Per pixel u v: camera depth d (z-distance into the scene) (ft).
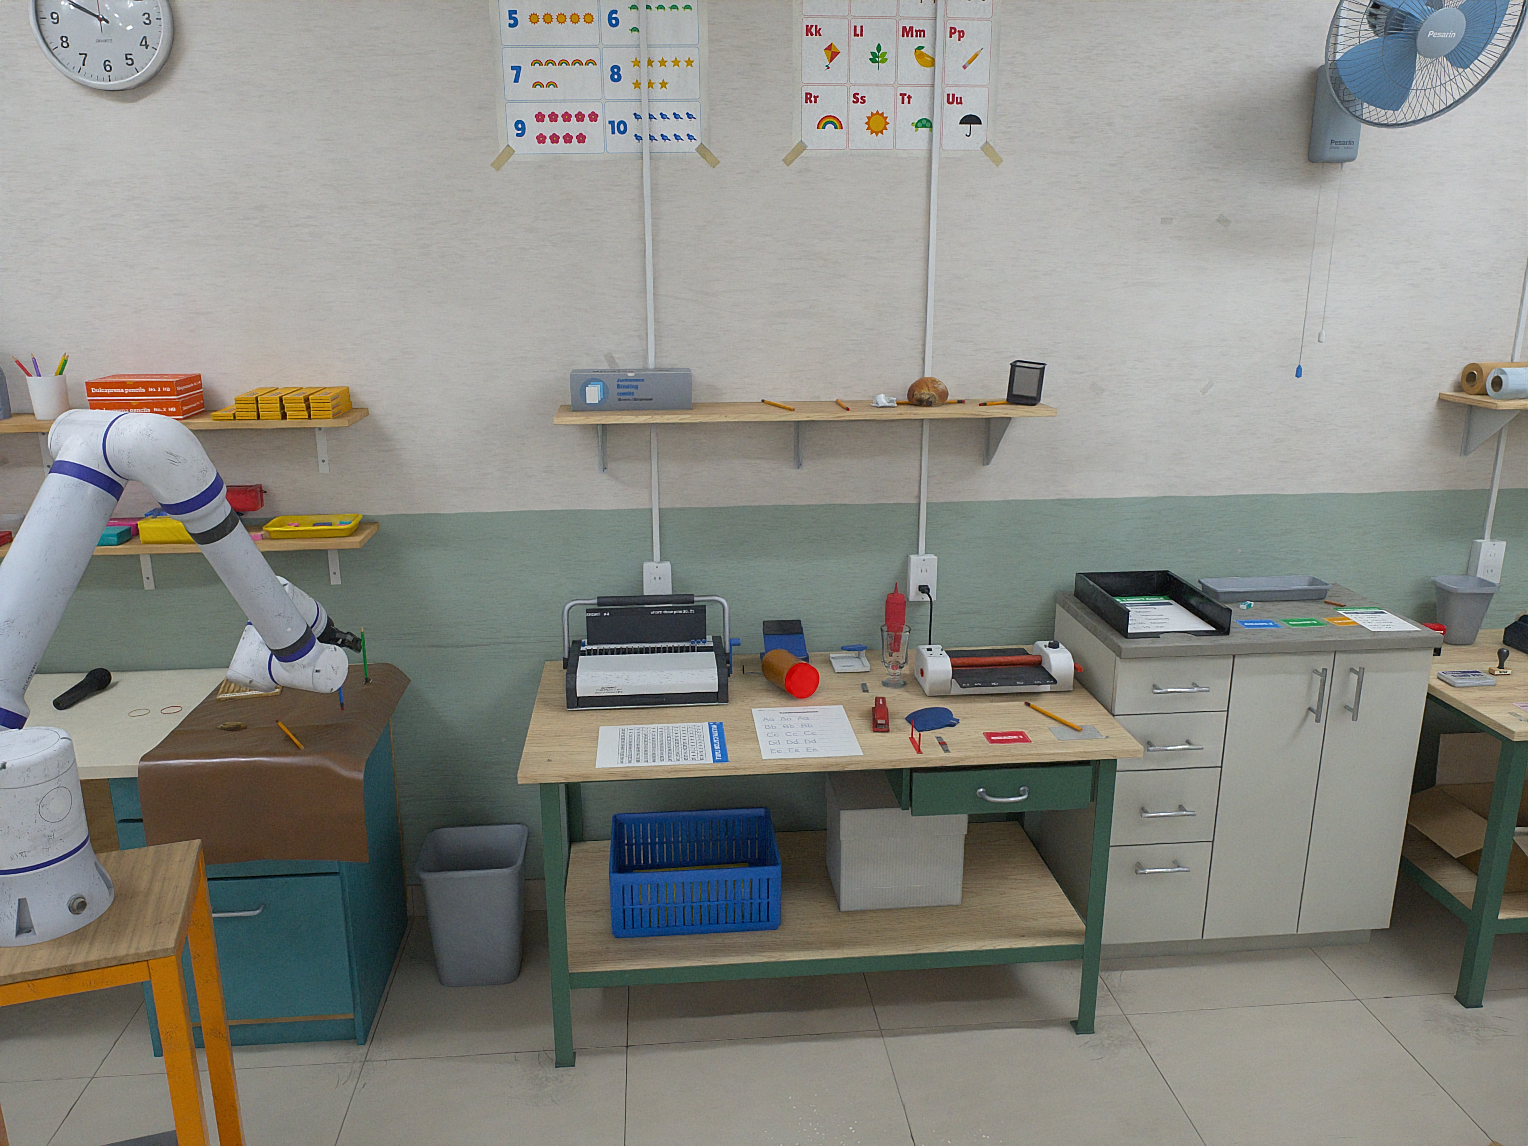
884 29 8.935
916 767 8.229
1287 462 10.162
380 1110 8.166
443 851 9.888
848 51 8.953
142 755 8.037
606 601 9.370
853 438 9.759
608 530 9.778
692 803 10.508
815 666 9.802
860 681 9.459
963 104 9.131
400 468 9.486
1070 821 10.029
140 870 6.367
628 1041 8.876
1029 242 9.463
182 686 9.307
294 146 8.781
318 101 8.714
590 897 9.403
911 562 9.950
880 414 8.993
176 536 8.875
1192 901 9.526
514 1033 8.970
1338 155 9.274
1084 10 9.032
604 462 9.614
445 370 9.314
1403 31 8.314
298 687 7.767
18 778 5.553
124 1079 8.472
